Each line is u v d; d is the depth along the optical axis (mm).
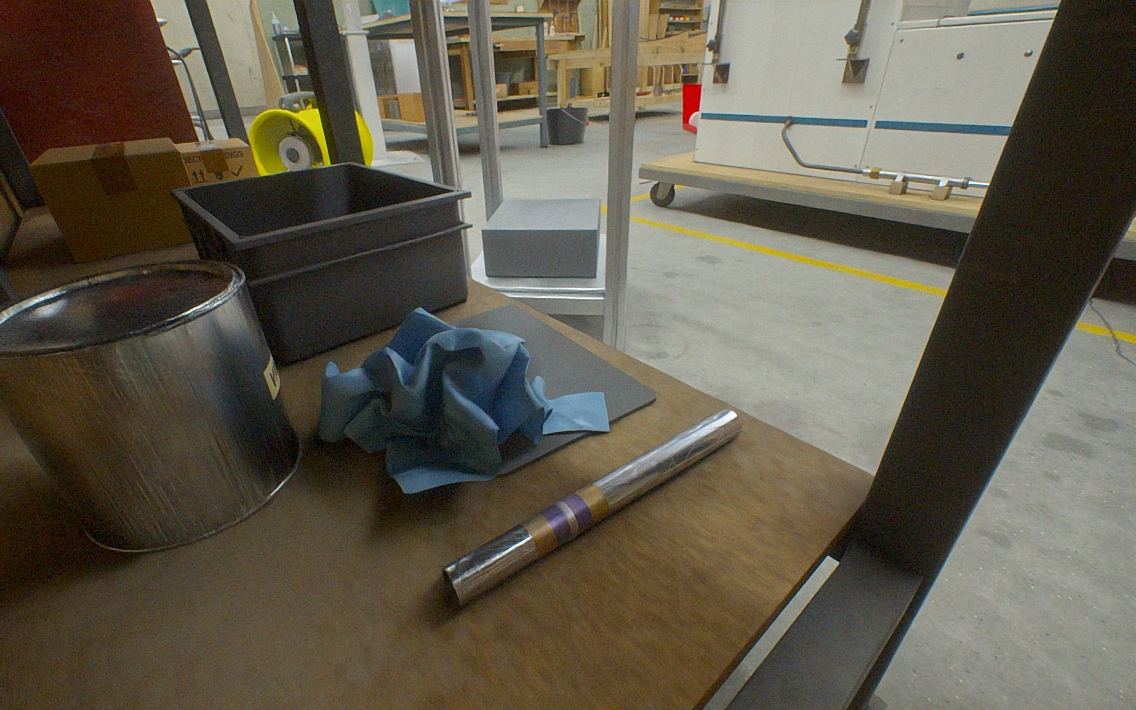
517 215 1063
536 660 273
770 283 1312
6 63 1337
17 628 302
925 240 1546
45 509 387
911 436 304
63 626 302
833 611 308
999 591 554
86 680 274
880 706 455
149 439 311
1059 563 580
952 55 1257
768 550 327
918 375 290
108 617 306
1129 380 879
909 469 312
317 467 414
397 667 273
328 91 859
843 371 942
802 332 1078
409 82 4692
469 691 261
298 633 292
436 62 786
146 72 1515
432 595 309
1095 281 223
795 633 297
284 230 497
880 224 1703
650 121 4699
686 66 8544
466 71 5710
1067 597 544
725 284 1319
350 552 340
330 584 319
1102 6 195
